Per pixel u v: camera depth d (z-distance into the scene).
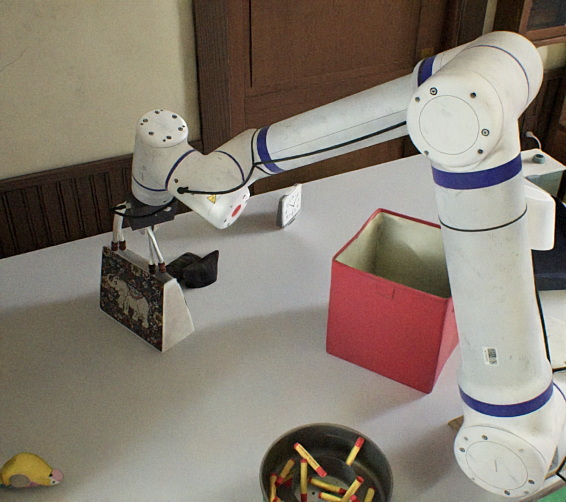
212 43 2.106
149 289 1.675
